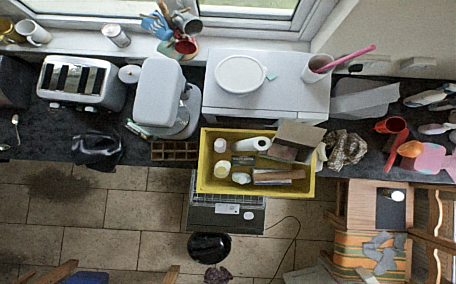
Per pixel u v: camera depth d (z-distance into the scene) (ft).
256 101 3.098
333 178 6.371
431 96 3.567
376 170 4.017
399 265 5.327
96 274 6.599
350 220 5.397
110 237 6.843
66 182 6.951
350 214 5.406
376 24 2.587
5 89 3.626
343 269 5.328
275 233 6.859
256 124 3.867
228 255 6.814
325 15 2.989
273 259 6.808
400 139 3.854
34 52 3.666
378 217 5.394
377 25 2.604
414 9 2.308
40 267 6.779
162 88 2.964
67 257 6.802
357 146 3.773
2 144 4.009
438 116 4.084
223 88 2.846
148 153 4.031
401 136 3.860
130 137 4.050
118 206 6.905
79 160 3.838
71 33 3.654
